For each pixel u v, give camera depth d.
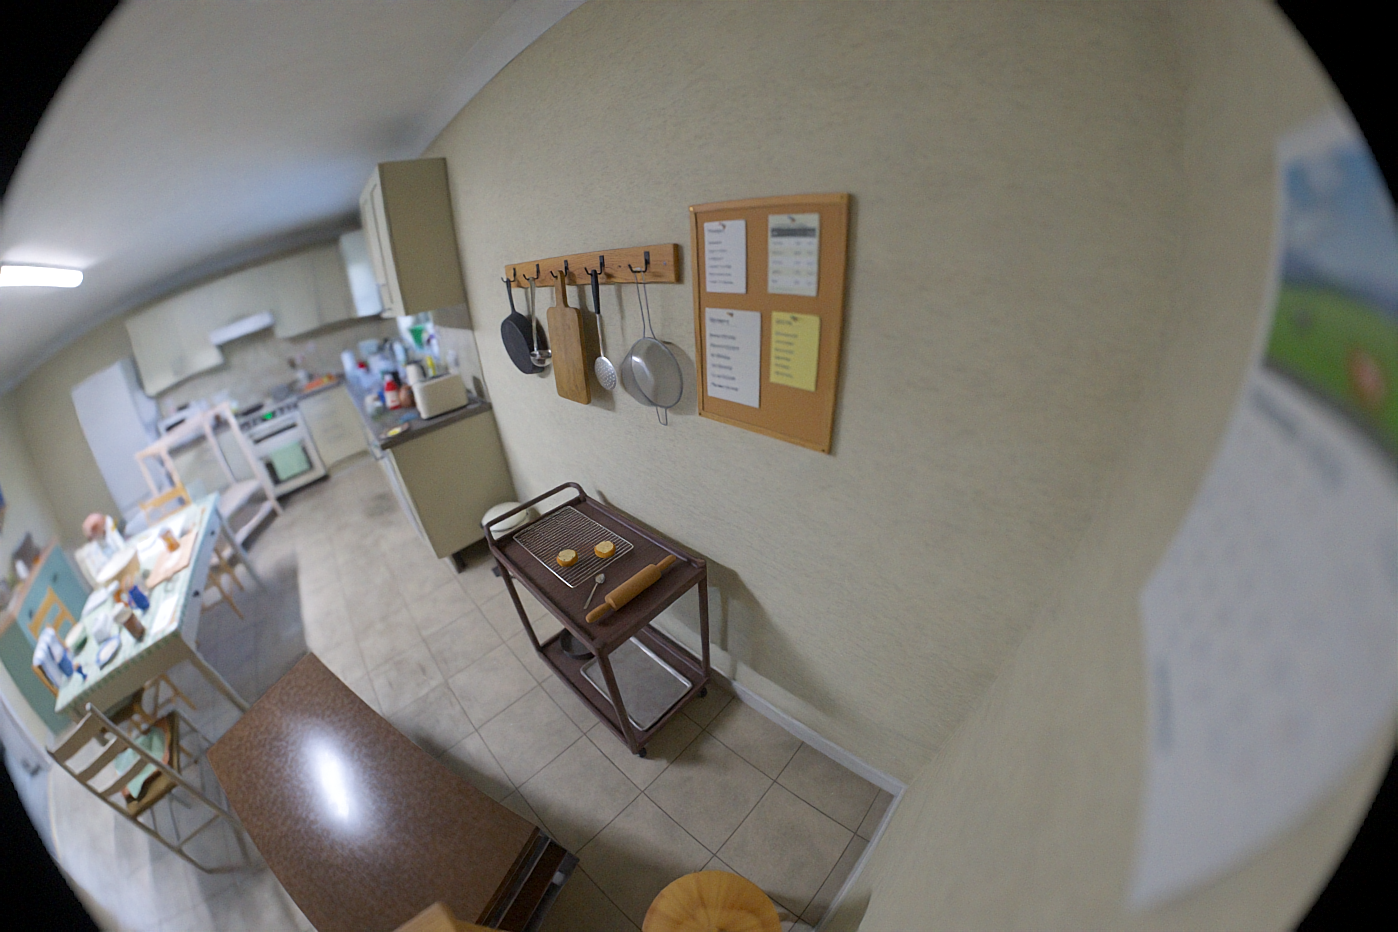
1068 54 0.276
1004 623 0.707
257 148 0.920
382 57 0.758
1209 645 0.146
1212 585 0.165
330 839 0.647
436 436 1.909
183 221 1.102
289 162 1.209
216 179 0.945
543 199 1.120
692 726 1.454
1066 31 0.256
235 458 2.545
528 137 1.042
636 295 1.035
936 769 0.861
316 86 0.742
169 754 0.616
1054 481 0.559
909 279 0.599
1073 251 0.415
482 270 1.579
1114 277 0.389
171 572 1.019
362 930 0.473
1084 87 0.289
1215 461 0.198
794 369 0.806
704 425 1.069
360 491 3.121
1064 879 0.168
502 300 1.552
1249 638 0.109
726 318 0.864
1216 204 0.188
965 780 0.580
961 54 0.372
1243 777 0.068
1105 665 0.304
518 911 0.761
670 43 0.636
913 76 0.434
